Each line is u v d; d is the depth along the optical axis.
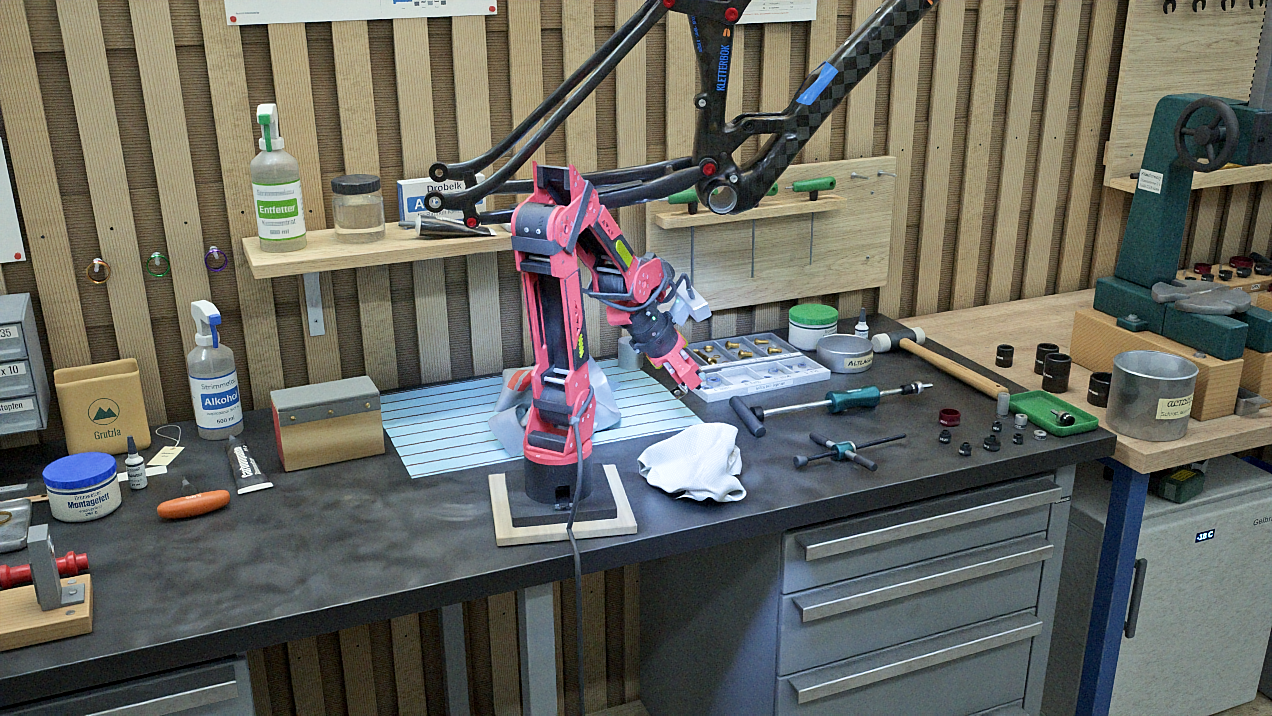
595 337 2.161
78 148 1.736
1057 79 2.377
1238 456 3.009
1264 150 1.838
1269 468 2.657
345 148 1.870
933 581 1.796
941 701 1.948
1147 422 1.845
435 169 1.824
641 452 1.785
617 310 1.700
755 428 1.822
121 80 1.728
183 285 1.843
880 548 1.776
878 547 1.773
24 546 1.525
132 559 1.500
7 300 1.722
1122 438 1.865
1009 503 1.803
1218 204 2.701
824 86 1.734
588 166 2.042
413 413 1.929
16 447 1.820
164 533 1.563
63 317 1.790
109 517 1.606
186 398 1.923
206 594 1.422
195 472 1.733
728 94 2.101
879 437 1.829
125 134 1.755
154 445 1.823
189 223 1.816
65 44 1.668
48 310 1.778
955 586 1.868
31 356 1.662
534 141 1.673
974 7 2.259
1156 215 2.029
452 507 1.625
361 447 1.769
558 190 1.511
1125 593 1.978
